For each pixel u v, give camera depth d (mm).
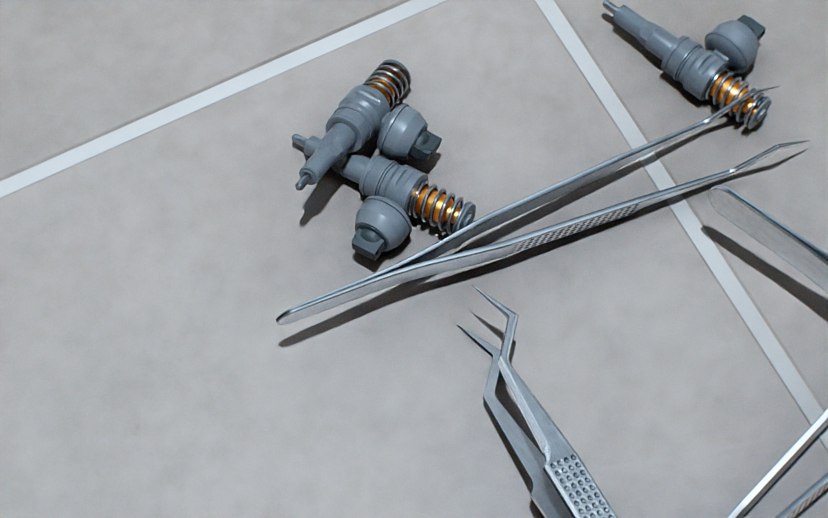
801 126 510
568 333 484
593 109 512
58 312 486
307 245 494
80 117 510
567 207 499
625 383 478
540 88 514
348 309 487
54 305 487
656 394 477
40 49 519
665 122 510
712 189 477
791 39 521
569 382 478
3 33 521
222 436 472
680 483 467
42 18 523
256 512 464
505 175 503
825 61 518
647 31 512
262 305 487
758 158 496
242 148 506
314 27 522
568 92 514
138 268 491
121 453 470
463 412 475
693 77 504
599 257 493
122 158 505
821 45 520
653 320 486
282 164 504
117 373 479
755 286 490
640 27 512
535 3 526
